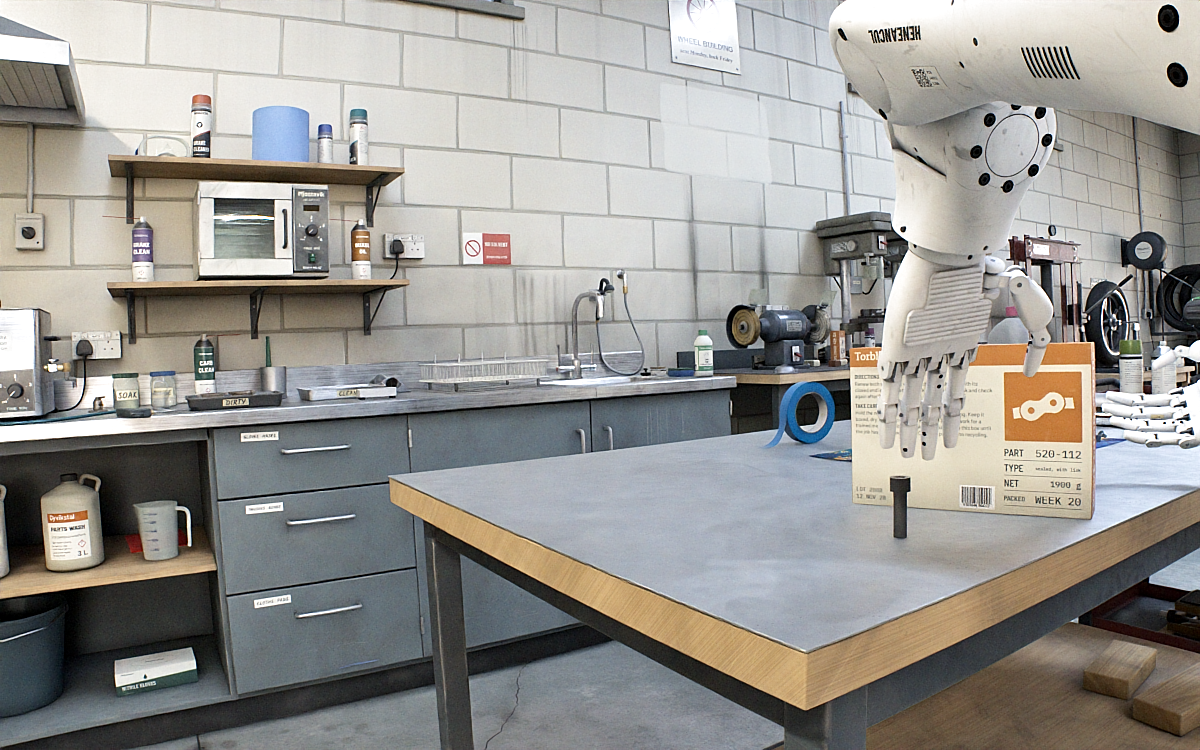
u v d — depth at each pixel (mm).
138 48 2346
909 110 422
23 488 2167
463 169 2976
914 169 489
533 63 3133
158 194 2394
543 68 3158
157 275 2398
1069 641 1788
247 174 2454
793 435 1266
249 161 2334
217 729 2014
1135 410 843
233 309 2532
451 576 1087
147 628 2353
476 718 2125
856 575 553
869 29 401
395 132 2830
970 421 722
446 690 1080
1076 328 4868
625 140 3372
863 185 4202
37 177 2197
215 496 1987
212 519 1992
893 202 4342
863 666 450
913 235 501
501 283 3065
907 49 381
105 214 2308
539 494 928
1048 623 620
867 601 496
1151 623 2094
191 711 1979
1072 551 591
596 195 3295
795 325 3338
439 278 2929
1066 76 274
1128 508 686
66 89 2070
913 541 635
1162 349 1970
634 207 3395
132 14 2331
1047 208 5329
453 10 2945
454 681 1087
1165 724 1327
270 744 1947
